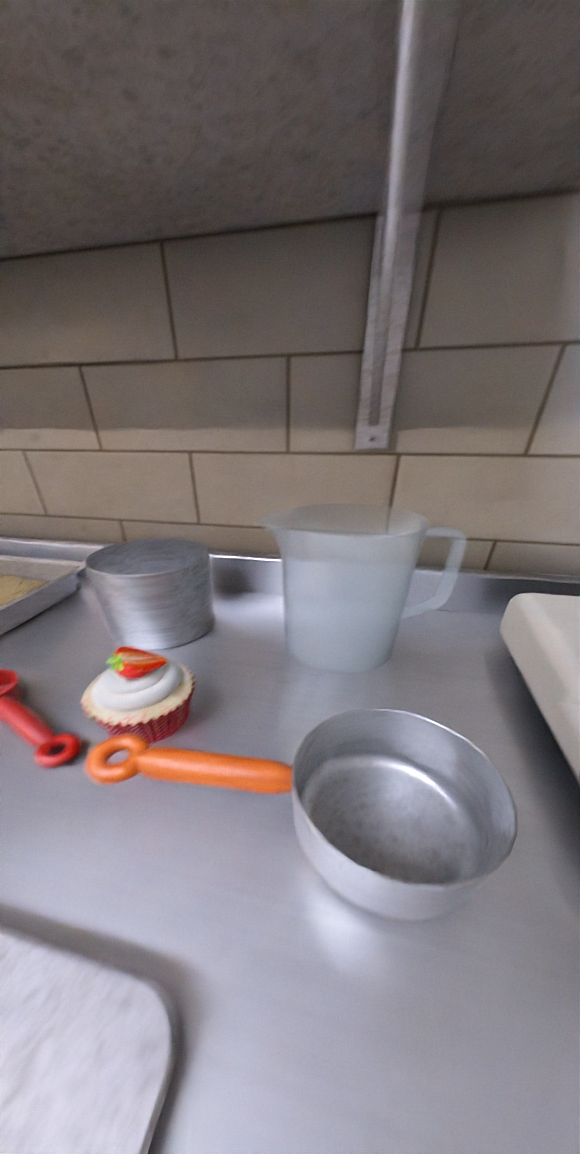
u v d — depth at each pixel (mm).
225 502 416
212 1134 113
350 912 163
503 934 155
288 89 163
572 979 143
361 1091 120
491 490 348
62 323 352
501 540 371
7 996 127
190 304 321
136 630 332
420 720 207
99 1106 107
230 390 351
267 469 385
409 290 279
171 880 175
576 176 225
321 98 167
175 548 395
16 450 440
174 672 248
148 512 446
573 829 194
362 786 216
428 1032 131
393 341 298
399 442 343
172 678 243
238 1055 127
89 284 329
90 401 387
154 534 462
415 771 222
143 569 403
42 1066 113
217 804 208
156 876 176
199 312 322
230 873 177
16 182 225
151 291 322
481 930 157
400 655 335
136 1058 115
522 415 311
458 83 161
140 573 404
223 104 170
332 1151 110
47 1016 123
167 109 172
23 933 157
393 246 182
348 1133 113
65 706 280
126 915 162
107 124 181
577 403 298
